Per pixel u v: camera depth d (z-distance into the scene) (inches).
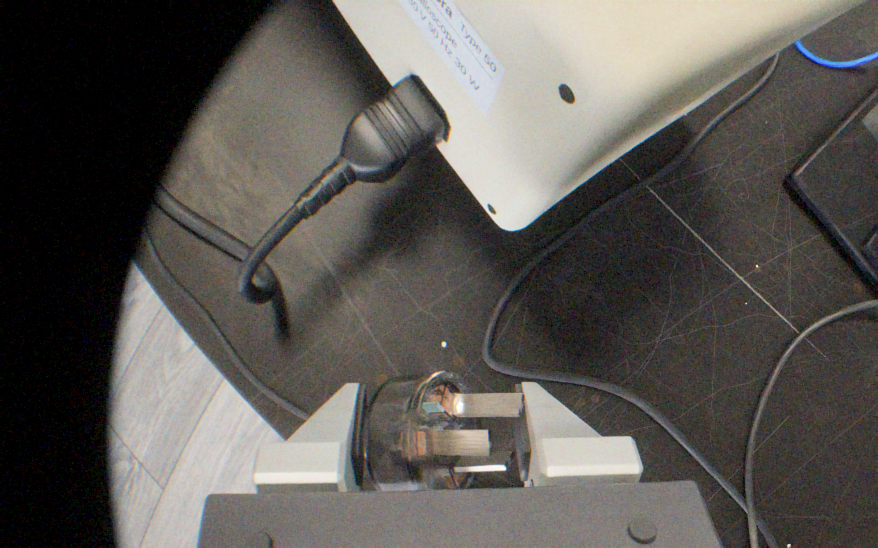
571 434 5.78
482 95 5.51
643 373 11.37
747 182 12.11
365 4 5.34
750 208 12.23
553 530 4.57
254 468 3.66
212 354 6.51
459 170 7.95
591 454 5.43
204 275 6.17
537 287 9.99
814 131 12.89
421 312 8.83
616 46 4.08
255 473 3.62
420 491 4.25
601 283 10.67
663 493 5.30
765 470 13.18
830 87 12.99
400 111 6.19
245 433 25.98
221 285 6.44
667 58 4.35
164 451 21.96
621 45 4.10
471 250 9.19
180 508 22.92
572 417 6.05
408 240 8.49
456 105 6.17
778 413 13.21
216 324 6.43
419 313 8.82
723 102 11.51
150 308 20.14
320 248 7.54
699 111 11.24
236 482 25.72
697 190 11.50
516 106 5.28
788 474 13.53
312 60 6.51
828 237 13.45
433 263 8.83
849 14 13.05
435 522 4.13
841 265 13.74
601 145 5.45
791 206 12.79
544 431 5.69
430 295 8.89
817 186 12.50
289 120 6.59
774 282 12.78
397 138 6.28
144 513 20.88
